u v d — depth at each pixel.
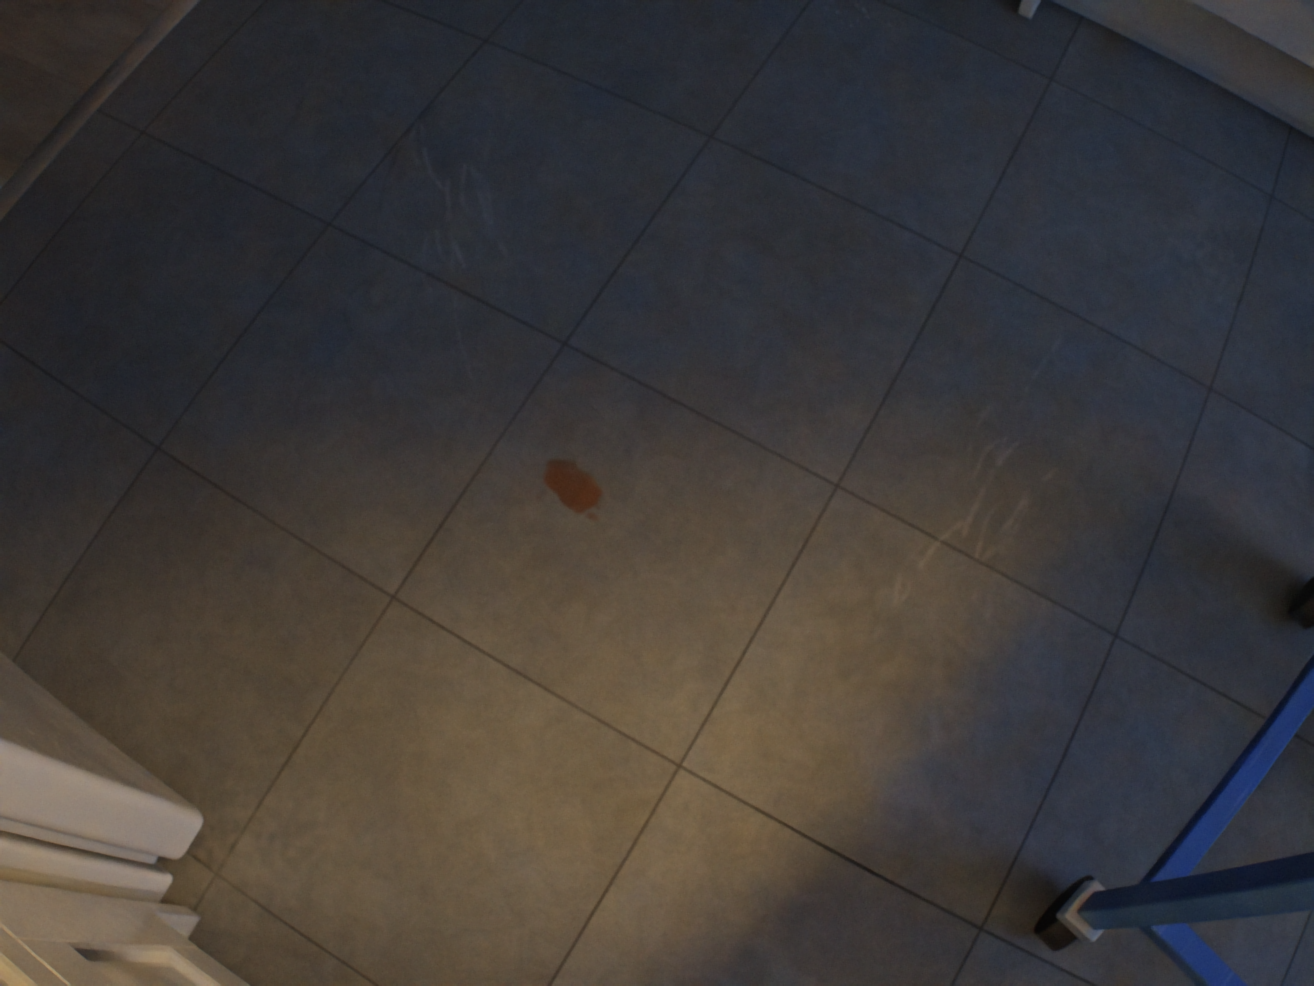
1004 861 0.971
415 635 1.047
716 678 1.034
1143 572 1.071
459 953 0.942
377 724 1.016
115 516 1.089
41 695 0.916
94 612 1.051
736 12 1.331
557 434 1.122
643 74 1.292
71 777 0.697
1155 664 1.036
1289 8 1.086
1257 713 1.017
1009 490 1.102
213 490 1.099
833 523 1.089
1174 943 0.752
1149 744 1.008
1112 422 1.130
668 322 1.168
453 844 0.977
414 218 1.217
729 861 0.973
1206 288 1.193
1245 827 0.976
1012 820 0.984
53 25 1.350
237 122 1.272
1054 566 1.073
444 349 1.157
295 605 1.057
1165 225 1.223
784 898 0.961
